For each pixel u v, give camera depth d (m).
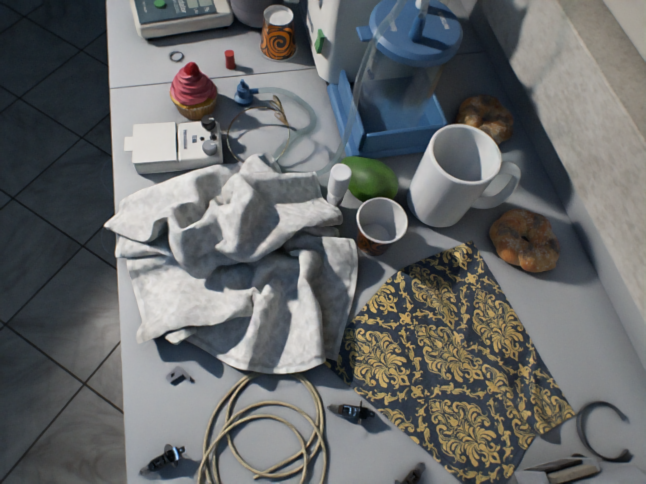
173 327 0.489
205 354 0.516
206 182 0.585
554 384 0.536
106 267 1.477
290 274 0.558
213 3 0.712
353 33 0.597
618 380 0.547
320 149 0.651
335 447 0.487
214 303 0.518
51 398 1.298
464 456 0.493
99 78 1.804
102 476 1.228
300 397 0.505
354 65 0.649
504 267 0.598
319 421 0.497
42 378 1.318
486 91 0.730
